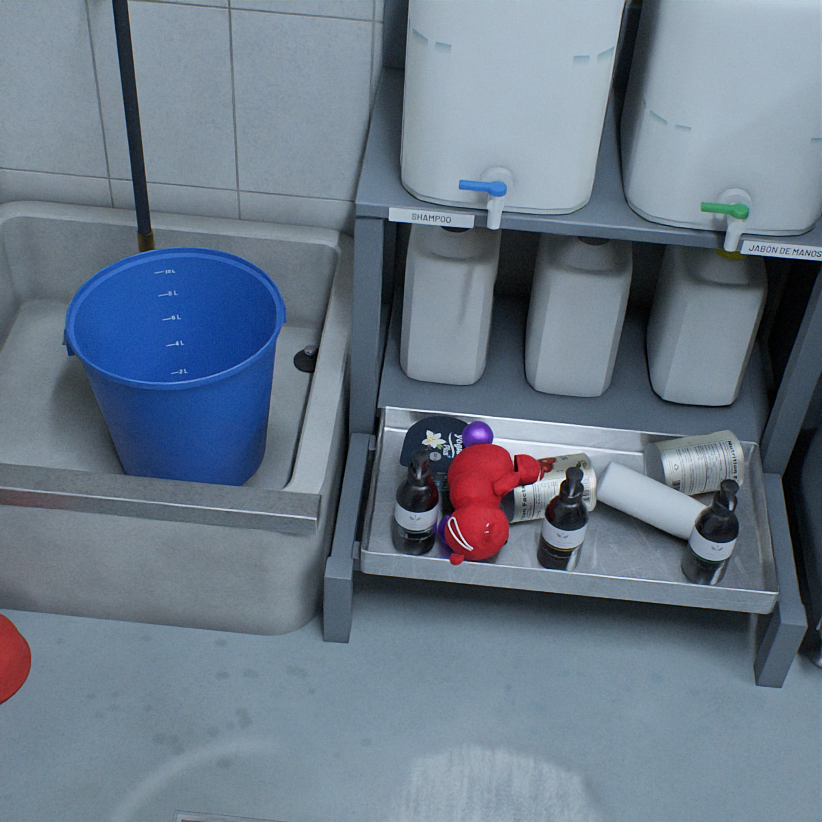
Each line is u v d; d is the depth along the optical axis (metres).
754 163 1.522
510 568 1.664
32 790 1.609
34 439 1.943
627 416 1.907
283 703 1.716
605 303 1.804
